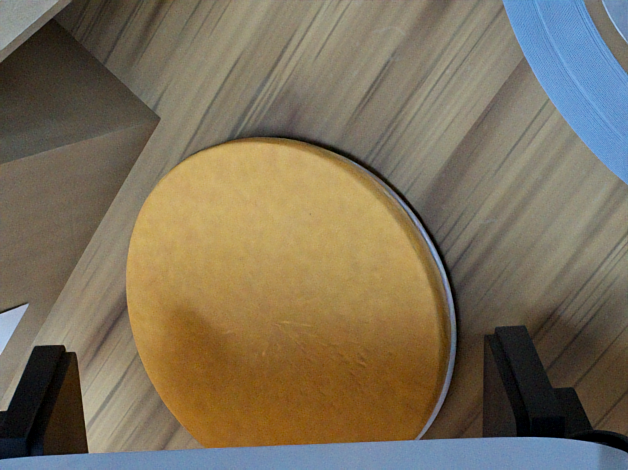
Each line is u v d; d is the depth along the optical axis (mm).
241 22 274
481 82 252
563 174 249
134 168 297
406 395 265
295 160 262
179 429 312
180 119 288
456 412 275
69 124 269
